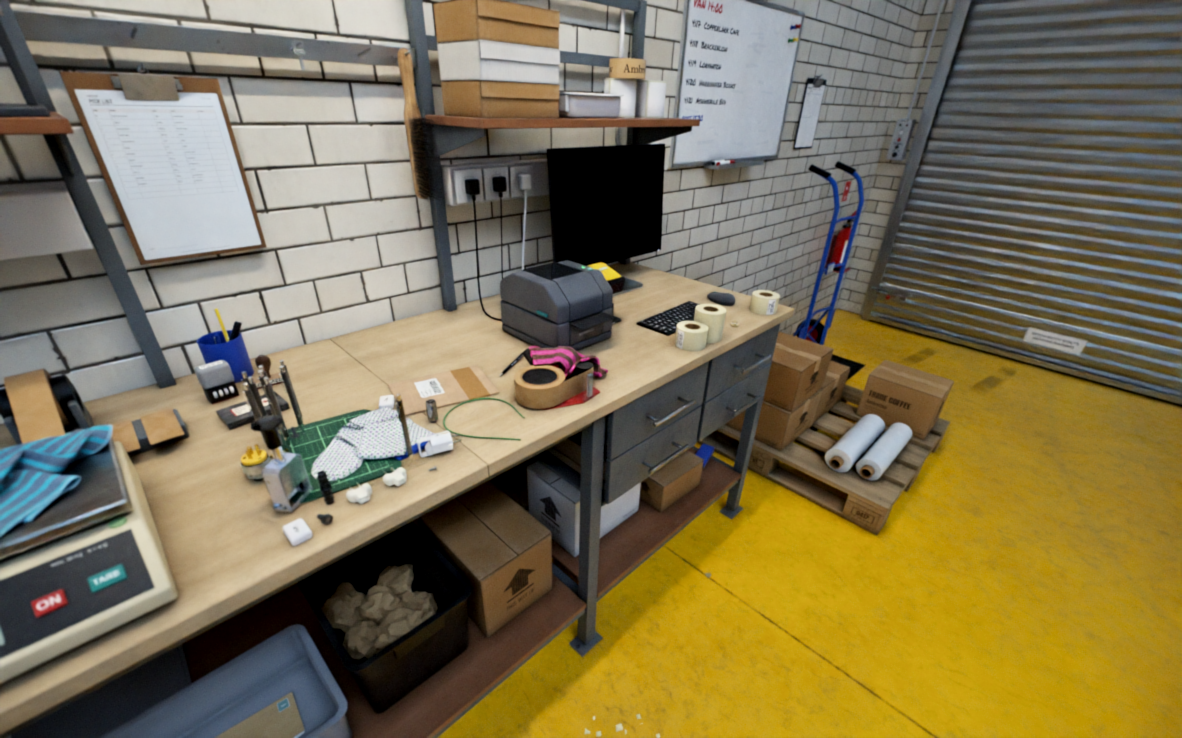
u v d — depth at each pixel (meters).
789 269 3.301
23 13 0.795
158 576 0.620
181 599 0.643
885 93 3.345
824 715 1.399
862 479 2.074
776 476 2.268
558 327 1.226
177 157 0.994
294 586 1.462
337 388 1.116
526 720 1.367
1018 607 1.723
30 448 0.704
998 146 3.191
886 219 3.804
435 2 1.239
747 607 1.695
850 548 1.936
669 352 1.325
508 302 1.352
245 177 1.082
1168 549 1.975
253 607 1.398
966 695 1.458
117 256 0.967
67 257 0.956
